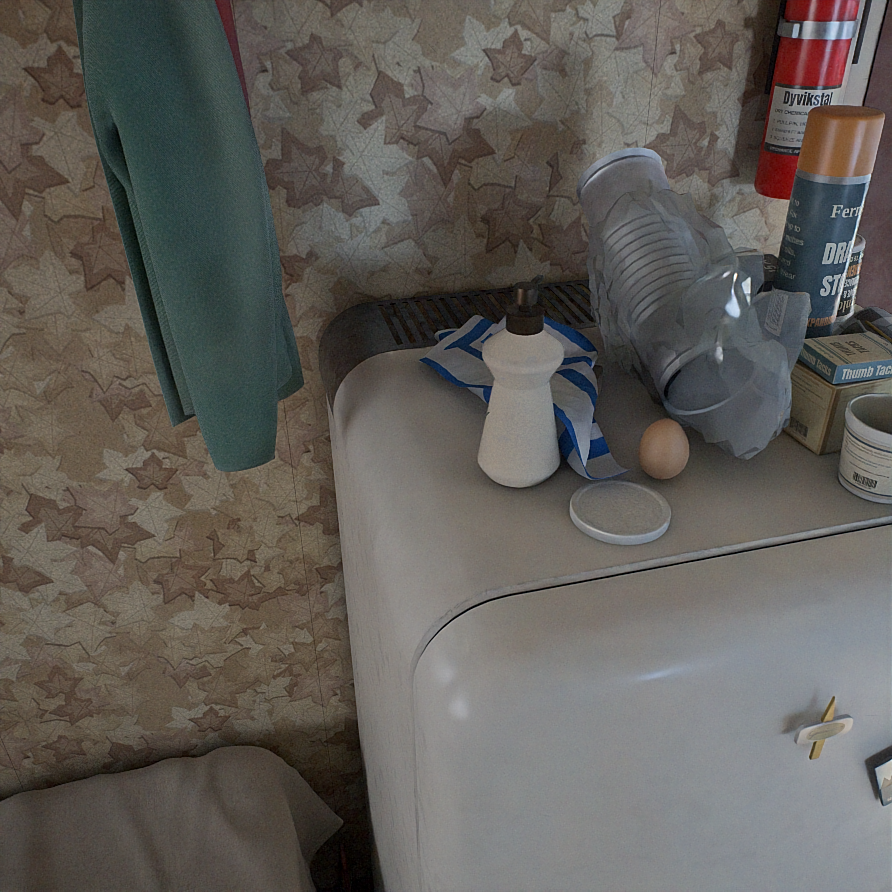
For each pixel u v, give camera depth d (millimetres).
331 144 1024
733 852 700
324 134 1016
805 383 765
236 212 724
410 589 664
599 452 756
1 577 1212
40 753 1401
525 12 1003
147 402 1133
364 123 1021
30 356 1062
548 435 707
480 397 855
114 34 630
